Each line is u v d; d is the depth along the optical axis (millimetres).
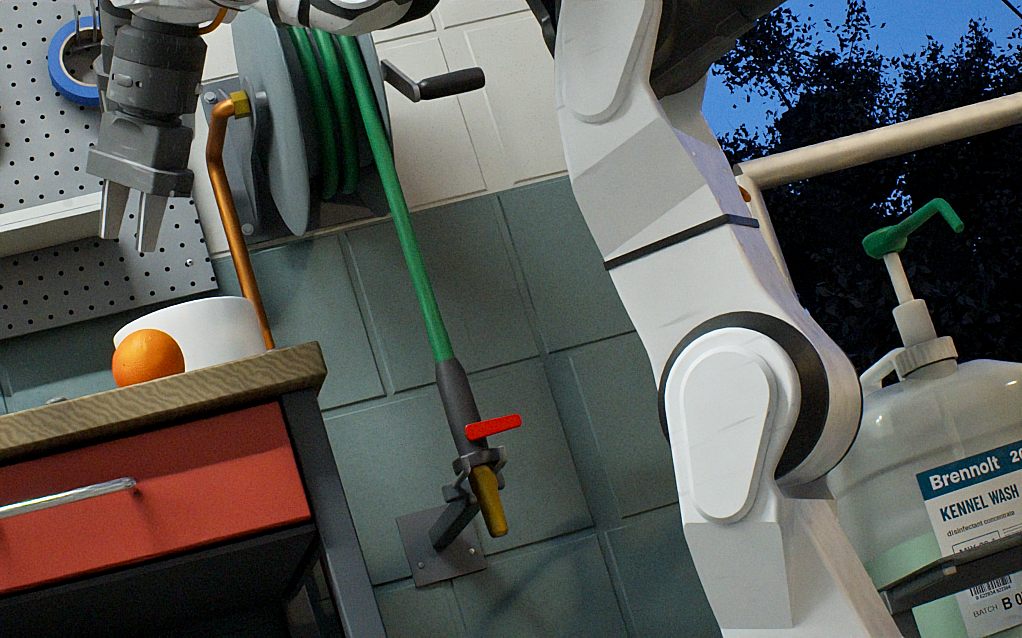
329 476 2180
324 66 2554
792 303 1889
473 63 2937
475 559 2694
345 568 2149
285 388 2189
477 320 2809
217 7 2161
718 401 1779
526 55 2948
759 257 1887
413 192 2859
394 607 2664
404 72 2917
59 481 2128
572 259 2855
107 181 2194
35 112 2803
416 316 2800
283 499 2152
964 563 2199
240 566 2254
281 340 2766
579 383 2797
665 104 2024
